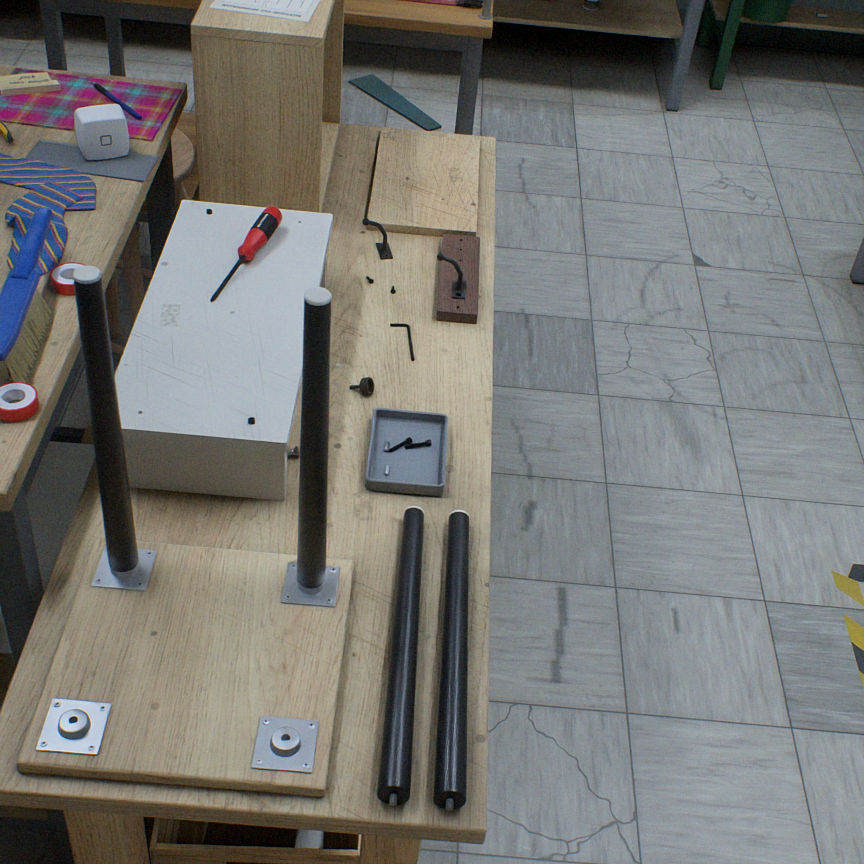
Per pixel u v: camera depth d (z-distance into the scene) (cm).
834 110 413.6
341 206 201.4
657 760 214.4
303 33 175.4
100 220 165.5
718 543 255.5
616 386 292.0
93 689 124.8
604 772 211.7
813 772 215.4
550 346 301.7
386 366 170.9
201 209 175.9
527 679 225.1
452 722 124.0
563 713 220.1
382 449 157.4
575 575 245.4
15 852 192.0
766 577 249.4
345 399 164.9
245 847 172.1
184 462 146.0
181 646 129.7
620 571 247.2
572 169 368.8
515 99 400.4
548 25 404.1
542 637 232.8
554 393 288.1
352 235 195.2
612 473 268.9
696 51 440.5
